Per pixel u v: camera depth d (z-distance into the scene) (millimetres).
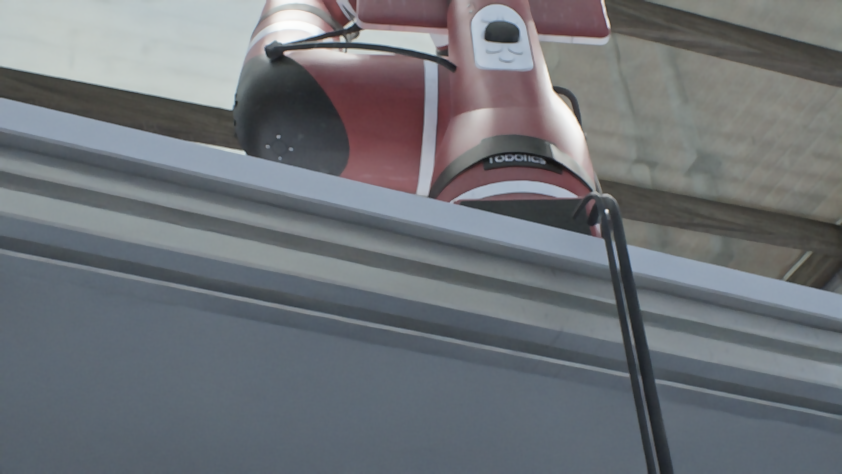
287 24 1080
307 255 566
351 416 745
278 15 1115
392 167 955
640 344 550
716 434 774
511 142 777
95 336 670
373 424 754
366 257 591
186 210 559
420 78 951
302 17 1105
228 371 701
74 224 526
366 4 1027
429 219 603
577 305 627
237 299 569
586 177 794
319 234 579
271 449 776
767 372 632
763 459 802
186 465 791
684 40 2381
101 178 552
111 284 558
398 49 908
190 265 547
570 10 1049
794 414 667
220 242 551
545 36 1029
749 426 766
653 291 644
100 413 736
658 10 2387
